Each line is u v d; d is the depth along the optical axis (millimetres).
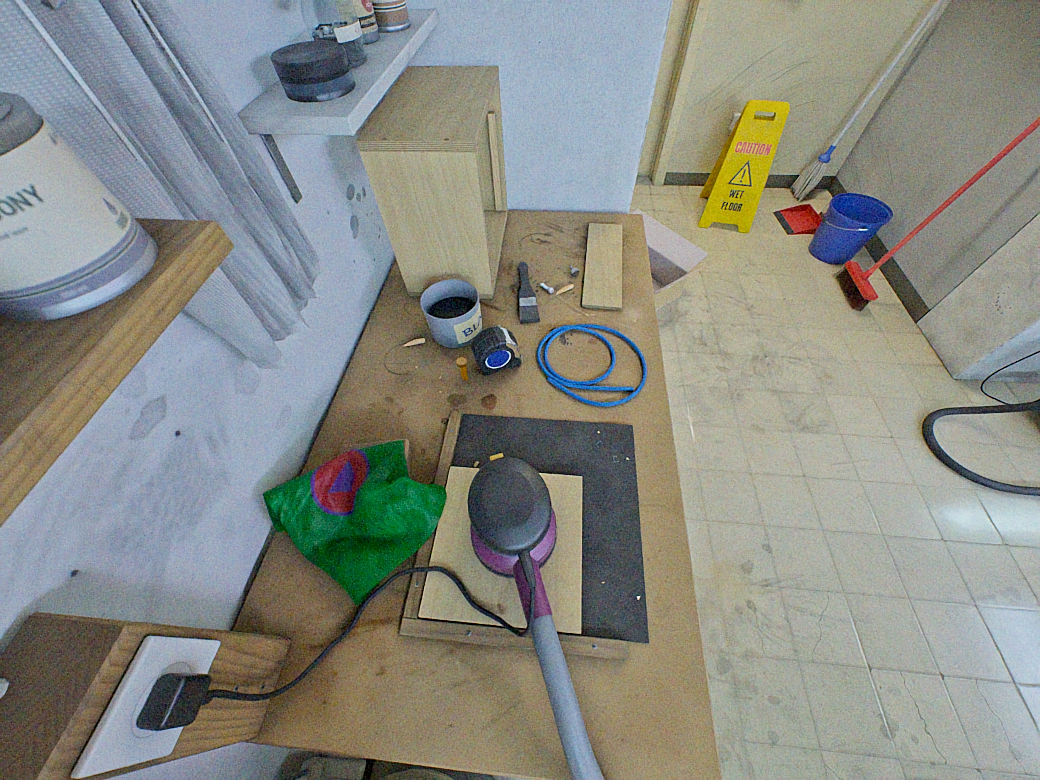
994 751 1048
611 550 561
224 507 510
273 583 549
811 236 2345
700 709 461
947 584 1276
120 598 391
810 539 1365
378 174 658
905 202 2025
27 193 168
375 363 772
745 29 2027
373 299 887
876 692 1124
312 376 680
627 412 696
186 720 322
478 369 758
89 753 276
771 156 2117
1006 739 1061
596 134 929
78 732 275
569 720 414
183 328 439
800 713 1101
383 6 644
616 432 669
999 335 1558
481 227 726
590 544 566
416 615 512
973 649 1176
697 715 458
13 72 251
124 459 386
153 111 336
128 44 328
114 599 385
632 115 890
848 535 1370
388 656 498
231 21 476
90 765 275
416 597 524
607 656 483
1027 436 1570
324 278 697
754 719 1096
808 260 2220
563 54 812
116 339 194
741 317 1978
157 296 213
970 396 1683
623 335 790
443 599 516
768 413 1657
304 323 539
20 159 165
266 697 426
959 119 1771
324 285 698
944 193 1820
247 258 449
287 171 581
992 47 1650
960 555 1325
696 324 1957
